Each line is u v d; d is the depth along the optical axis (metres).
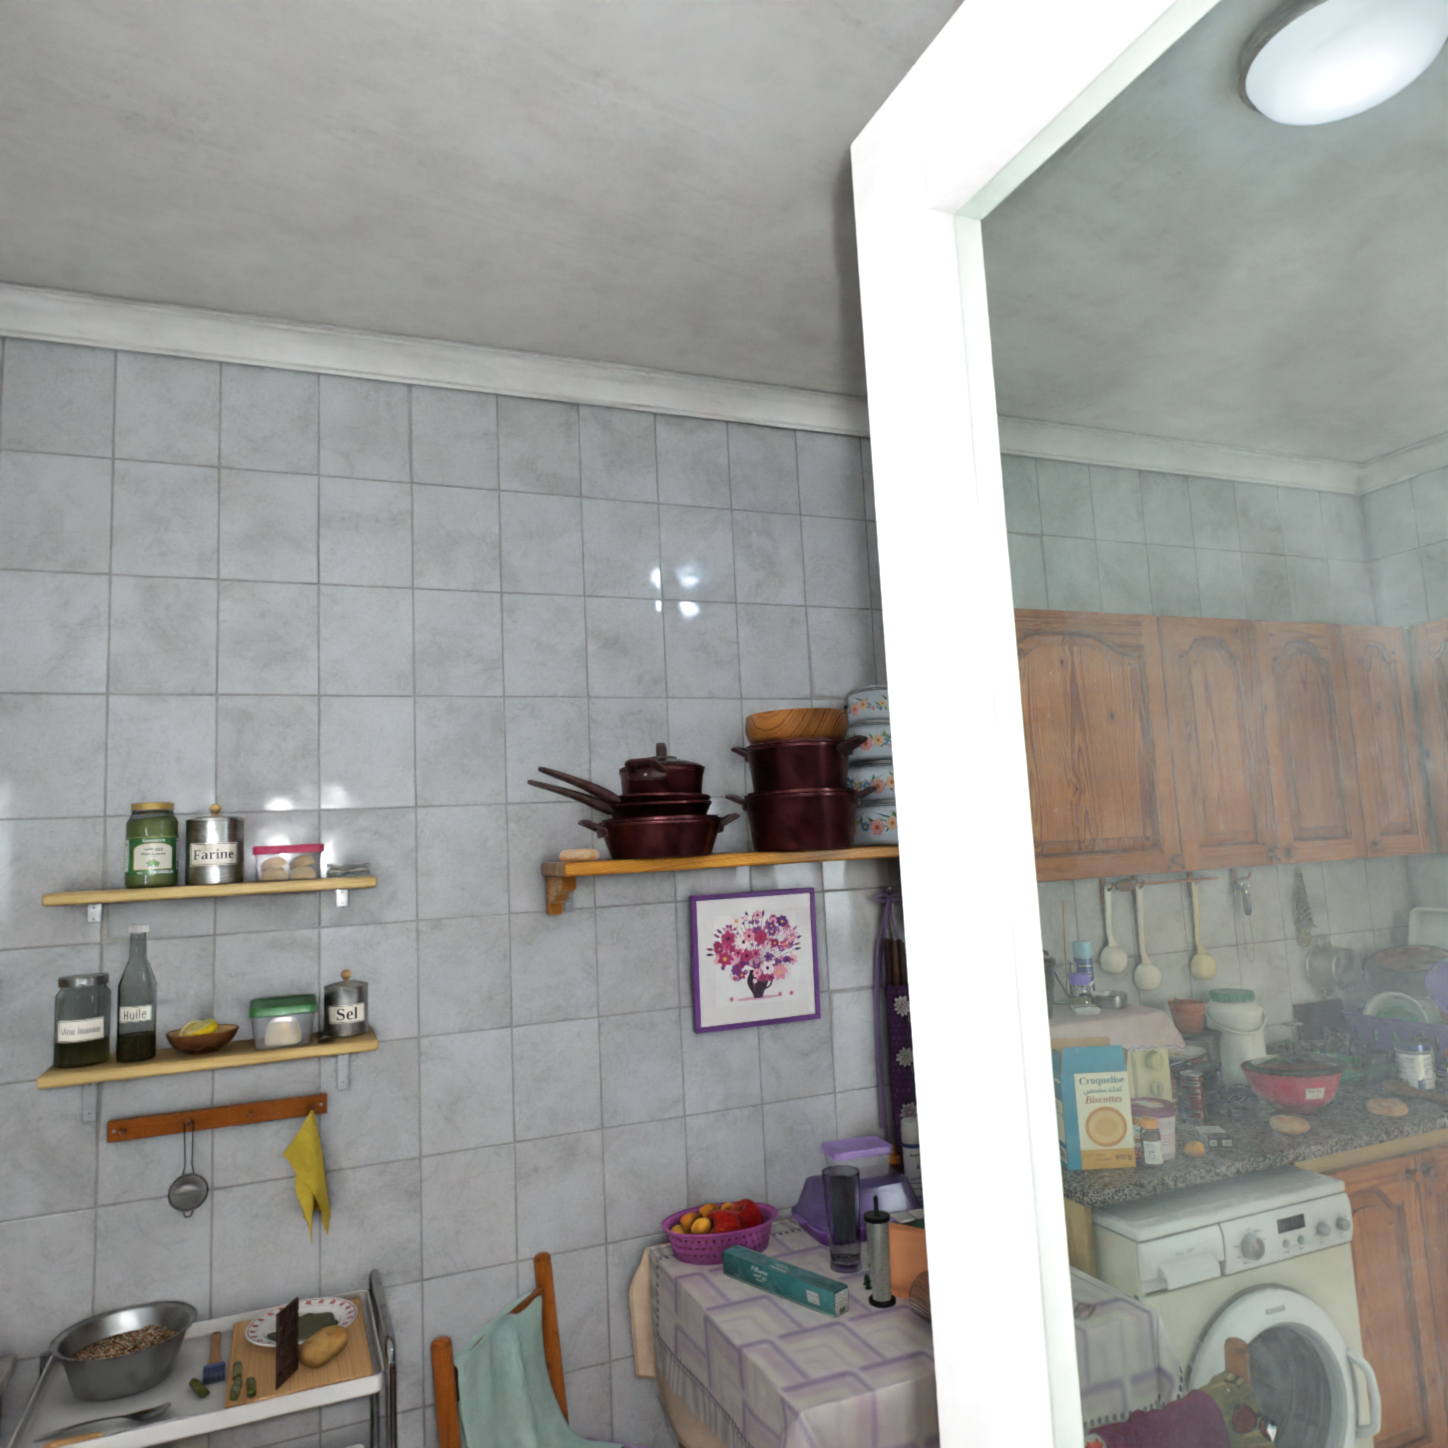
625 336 2.455
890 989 2.678
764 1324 1.970
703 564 2.687
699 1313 2.070
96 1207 2.017
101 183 1.817
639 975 2.481
